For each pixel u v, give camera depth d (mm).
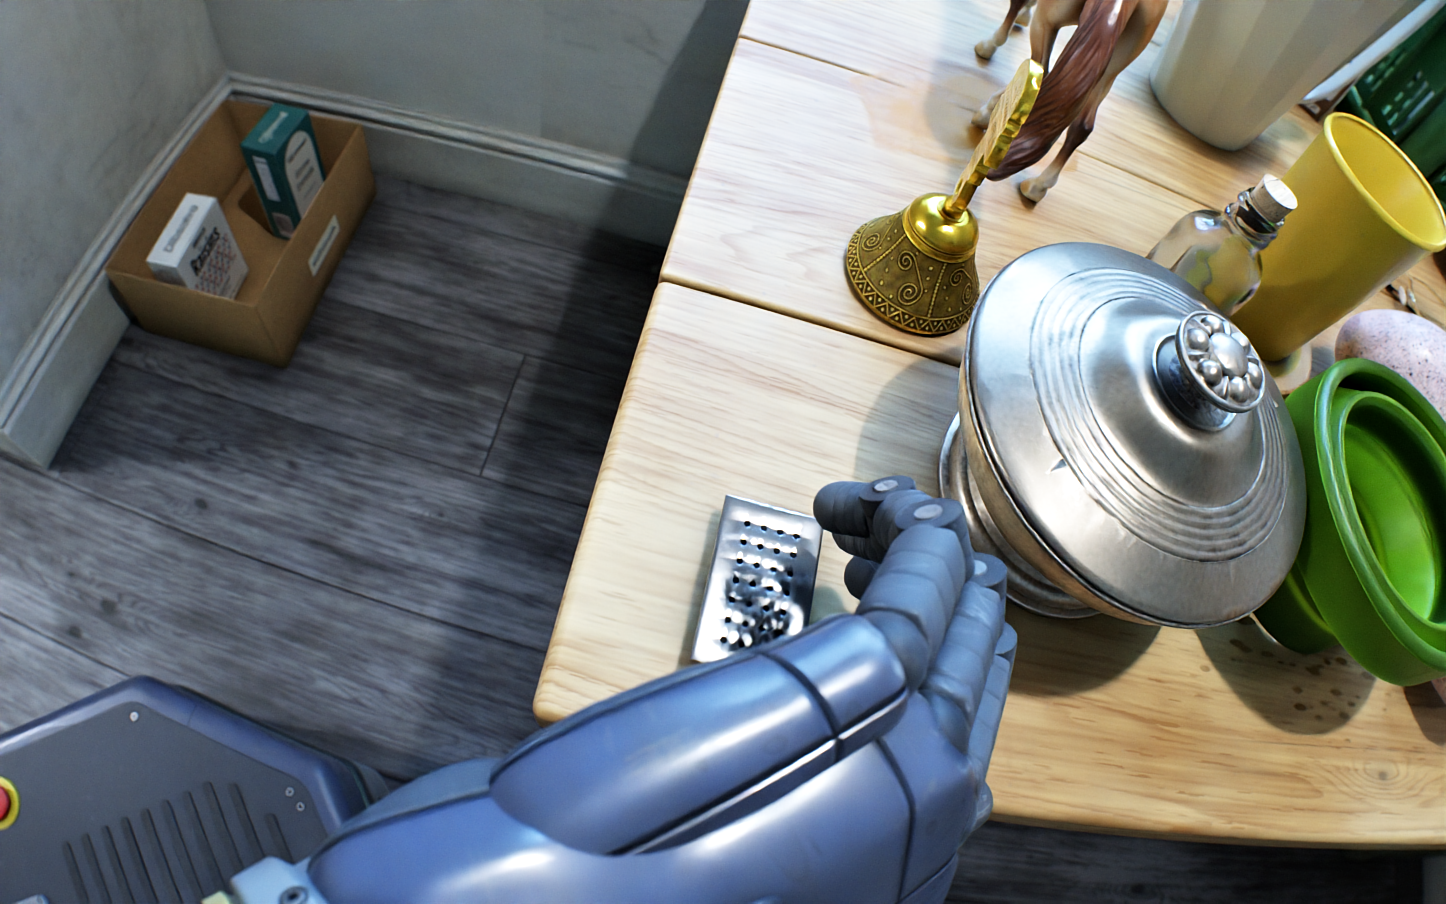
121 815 534
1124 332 207
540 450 1042
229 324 942
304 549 917
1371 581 196
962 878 872
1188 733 238
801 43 370
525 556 972
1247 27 341
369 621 895
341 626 884
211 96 1052
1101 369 204
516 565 964
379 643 885
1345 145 278
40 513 853
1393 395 257
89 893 495
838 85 359
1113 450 195
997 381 207
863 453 267
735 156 322
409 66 1030
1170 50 400
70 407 908
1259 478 201
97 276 910
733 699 106
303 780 589
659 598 231
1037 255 235
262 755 590
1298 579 240
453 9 937
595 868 93
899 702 112
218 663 830
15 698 742
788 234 307
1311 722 248
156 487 909
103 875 506
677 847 99
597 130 1080
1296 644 254
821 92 354
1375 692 259
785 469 259
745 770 102
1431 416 247
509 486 1011
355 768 679
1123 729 235
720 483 252
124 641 812
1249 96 369
